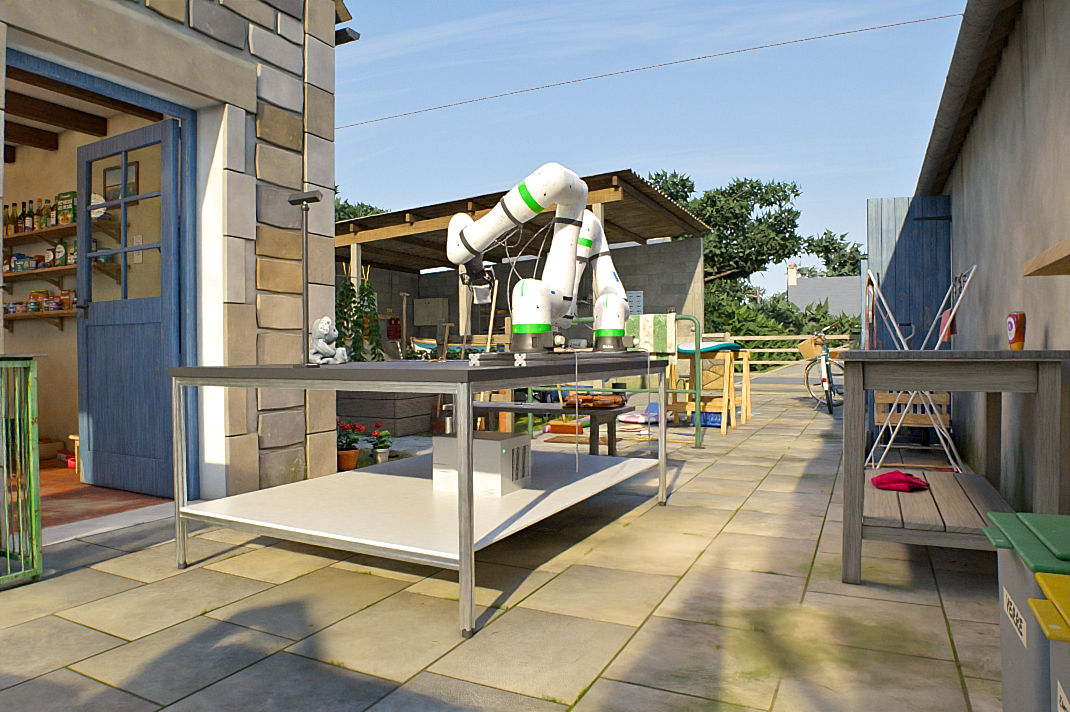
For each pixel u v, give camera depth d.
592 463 3.406
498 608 2.100
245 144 3.677
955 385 2.132
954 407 5.270
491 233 2.464
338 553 2.673
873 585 2.241
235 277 3.594
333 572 2.439
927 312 5.468
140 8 3.108
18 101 4.287
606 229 12.906
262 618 2.006
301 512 2.385
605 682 1.612
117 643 1.809
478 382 1.914
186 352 3.600
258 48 3.722
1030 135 2.681
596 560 2.572
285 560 2.578
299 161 4.013
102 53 2.925
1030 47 2.622
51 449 5.020
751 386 13.054
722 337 13.256
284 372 2.169
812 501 3.516
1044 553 0.955
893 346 5.545
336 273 13.852
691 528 3.018
